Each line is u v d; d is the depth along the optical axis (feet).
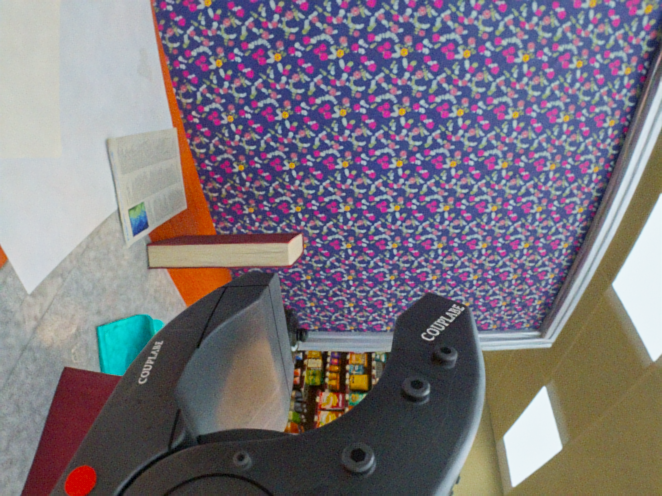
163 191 1.876
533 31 1.584
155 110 1.747
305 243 2.641
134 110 1.562
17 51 0.869
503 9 1.534
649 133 1.748
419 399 0.242
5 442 0.818
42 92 0.992
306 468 0.204
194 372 0.291
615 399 5.964
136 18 1.472
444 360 0.277
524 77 1.752
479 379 0.268
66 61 1.083
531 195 2.244
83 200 1.241
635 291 5.657
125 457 0.205
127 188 1.529
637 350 5.486
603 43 1.558
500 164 2.118
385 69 1.802
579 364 7.482
